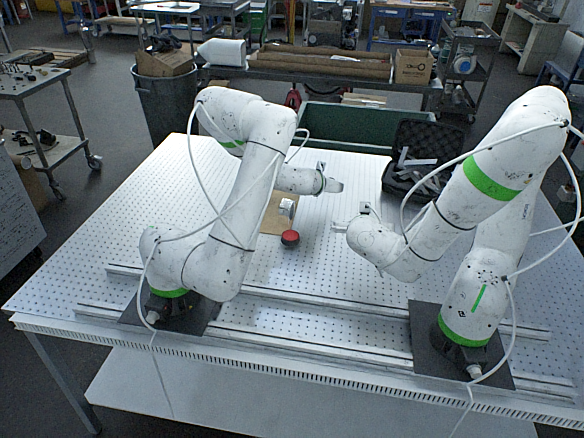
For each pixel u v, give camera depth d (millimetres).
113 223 1494
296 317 1169
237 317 1161
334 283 1284
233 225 923
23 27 7635
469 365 955
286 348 1053
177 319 1092
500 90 5597
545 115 674
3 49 6386
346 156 1990
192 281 943
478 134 4366
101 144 3871
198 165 1867
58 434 1708
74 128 4137
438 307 1159
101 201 3104
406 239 962
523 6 6670
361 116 2538
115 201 1609
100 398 1610
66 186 3257
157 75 3219
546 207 1682
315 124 2625
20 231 2299
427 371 990
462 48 4766
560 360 1082
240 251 929
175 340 1094
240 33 5600
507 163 705
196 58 4944
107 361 1744
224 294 935
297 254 1390
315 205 1635
